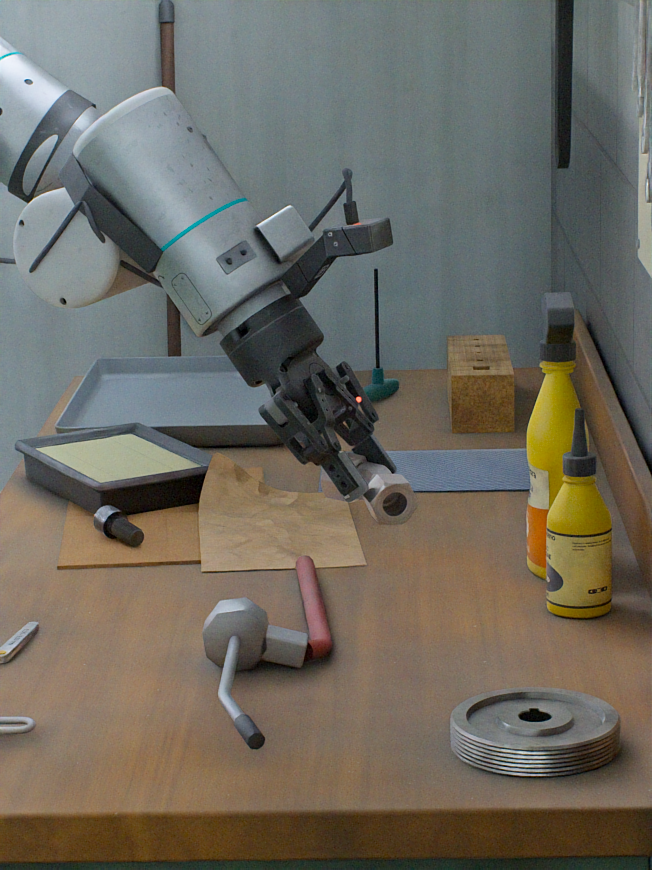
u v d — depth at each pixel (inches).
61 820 63.97
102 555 87.96
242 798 64.67
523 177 145.58
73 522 92.63
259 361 71.26
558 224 139.60
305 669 75.13
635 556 86.15
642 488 84.40
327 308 148.10
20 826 64.05
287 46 143.95
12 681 74.70
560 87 104.26
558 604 79.60
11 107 77.43
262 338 71.12
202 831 63.92
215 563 86.53
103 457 97.95
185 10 143.58
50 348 149.33
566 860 64.66
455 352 111.01
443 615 80.27
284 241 71.36
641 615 79.72
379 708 71.42
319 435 70.46
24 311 148.76
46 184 77.63
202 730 69.95
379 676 74.29
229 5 143.42
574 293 127.86
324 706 71.72
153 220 71.11
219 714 71.26
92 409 112.61
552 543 79.30
